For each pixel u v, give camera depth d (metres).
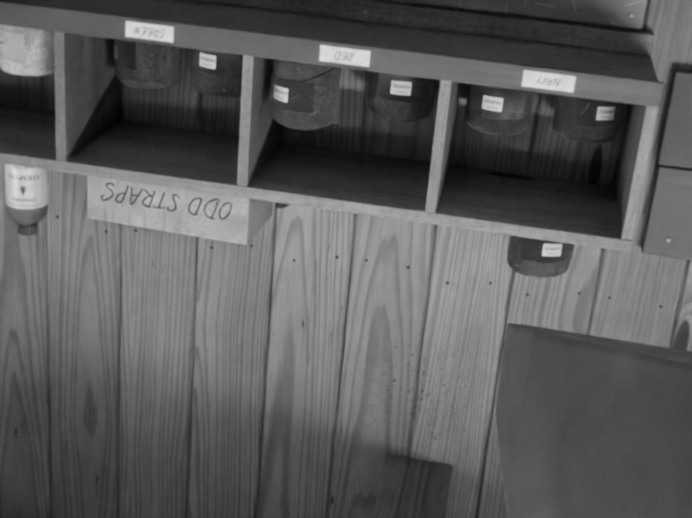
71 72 1.701
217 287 2.034
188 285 2.041
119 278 2.064
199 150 1.830
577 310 1.934
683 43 1.744
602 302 1.922
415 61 1.575
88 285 2.077
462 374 2.015
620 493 0.080
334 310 2.012
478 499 2.115
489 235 1.911
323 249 1.972
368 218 1.936
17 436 2.228
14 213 1.894
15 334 2.142
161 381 2.126
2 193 2.036
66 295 2.092
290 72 1.635
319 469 2.140
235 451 2.156
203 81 1.781
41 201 1.900
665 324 1.917
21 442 2.232
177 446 2.174
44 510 2.285
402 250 1.948
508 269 1.927
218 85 1.773
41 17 1.642
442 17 1.768
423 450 2.087
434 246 1.937
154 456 2.191
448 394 2.035
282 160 1.820
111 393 2.155
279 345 2.055
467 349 1.996
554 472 0.094
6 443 2.239
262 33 1.597
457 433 2.061
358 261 1.969
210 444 2.160
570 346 0.091
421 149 1.876
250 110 1.650
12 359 2.164
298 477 2.154
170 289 2.050
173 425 2.157
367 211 1.675
